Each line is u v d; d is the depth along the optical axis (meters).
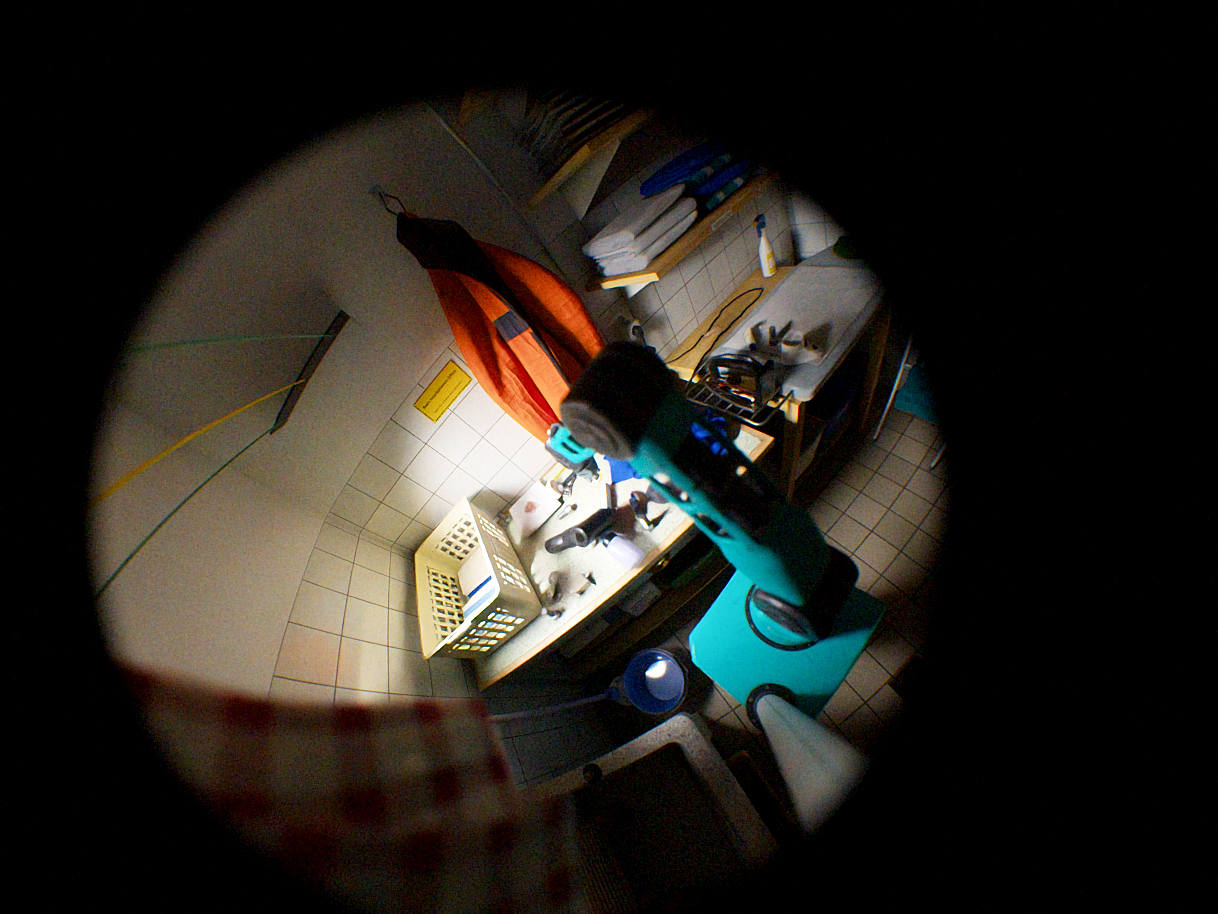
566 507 0.914
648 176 0.547
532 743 0.826
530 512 1.038
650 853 0.495
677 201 0.433
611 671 1.347
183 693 0.054
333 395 0.703
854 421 0.896
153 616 0.312
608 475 0.890
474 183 0.486
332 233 0.459
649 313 0.855
